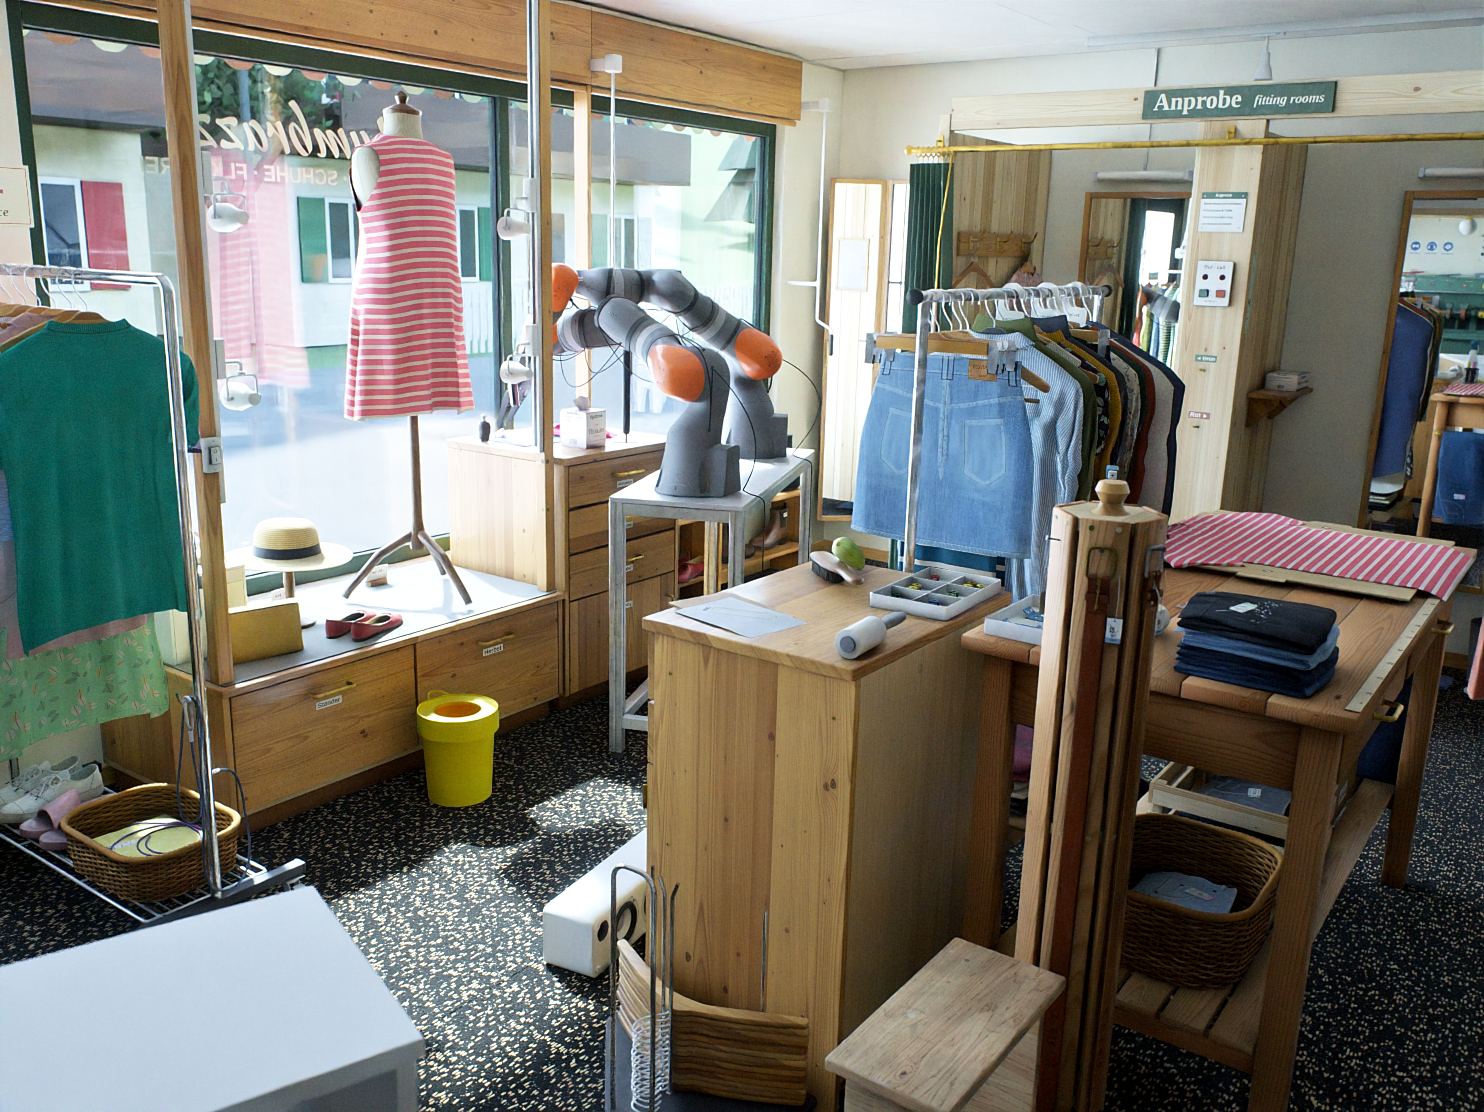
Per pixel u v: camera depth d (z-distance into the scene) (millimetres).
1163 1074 2503
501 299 4718
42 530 2709
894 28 5035
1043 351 2964
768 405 4533
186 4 2886
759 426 4515
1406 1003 2765
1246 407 4929
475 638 3909
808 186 6134
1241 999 2309
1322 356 5173
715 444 3824
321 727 3486
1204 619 2101
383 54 3978
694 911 2431
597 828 3494
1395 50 4830
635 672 4670
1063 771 1969
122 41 3460
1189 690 2074
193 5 3446
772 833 2280
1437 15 4405
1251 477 5178
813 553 2725
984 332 2992
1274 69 5088
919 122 6035
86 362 2726
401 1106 1125
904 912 2424
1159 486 3356
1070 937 2015
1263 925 2441
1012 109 4674
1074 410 2888
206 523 3132
